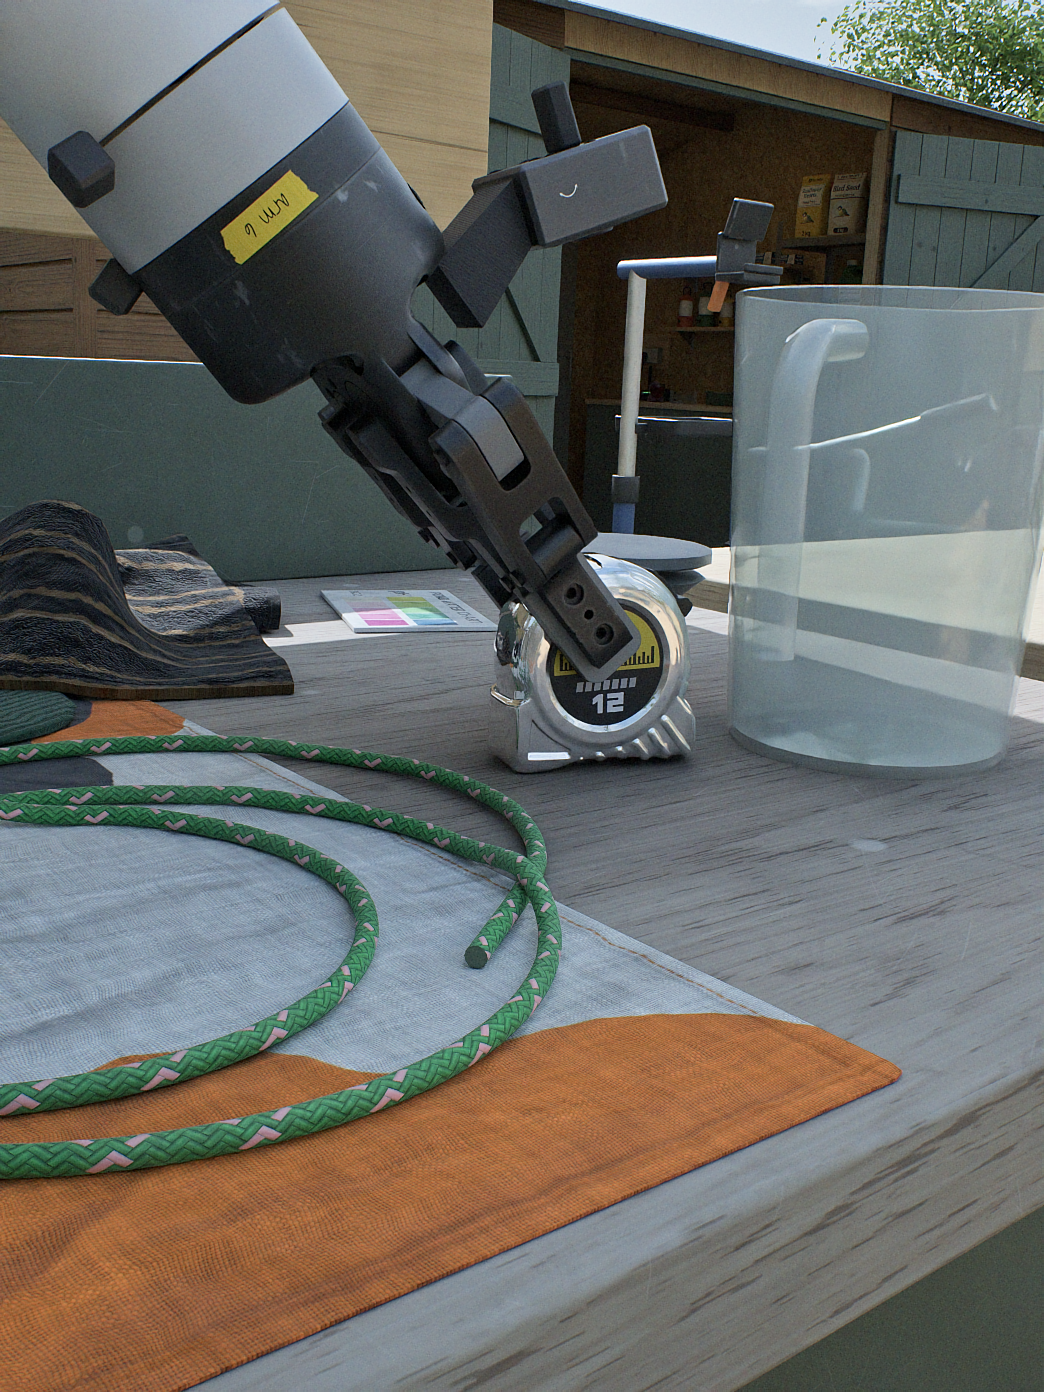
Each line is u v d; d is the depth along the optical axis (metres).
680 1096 0.239
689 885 0.342
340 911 0.314
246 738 0.436
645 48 4.383
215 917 0.307
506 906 0.307
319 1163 0.214
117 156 0.335
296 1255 0.192
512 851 0.330
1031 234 5.382
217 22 0.330
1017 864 0.367
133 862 0.339
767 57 4.502
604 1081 0.243
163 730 0.461
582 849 0.364
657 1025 0.265
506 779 0.424
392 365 0.362
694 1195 0.211
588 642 0.409
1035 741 0.498
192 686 0.508
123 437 0.723
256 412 0.767
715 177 7.760
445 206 0.824
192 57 0.328
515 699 0.426
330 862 0.330
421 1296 0.186
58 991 0.268
